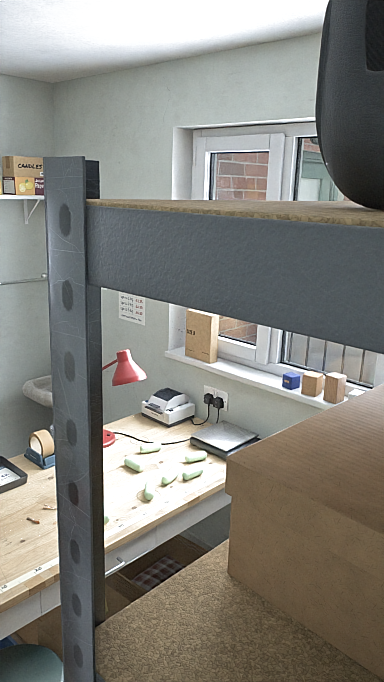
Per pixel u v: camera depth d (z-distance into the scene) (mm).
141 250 235
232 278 202
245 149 2243
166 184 2492
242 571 408
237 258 199
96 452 337
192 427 2482
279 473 373
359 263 166
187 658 344
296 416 2209
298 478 367
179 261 220
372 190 240
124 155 2656
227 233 200
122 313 2881
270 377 2333
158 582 2475
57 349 293
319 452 405
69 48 2189
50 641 2062
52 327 293
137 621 372
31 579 1500
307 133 2060
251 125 2242
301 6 1600
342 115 230
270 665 341
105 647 350
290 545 369
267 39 1964
